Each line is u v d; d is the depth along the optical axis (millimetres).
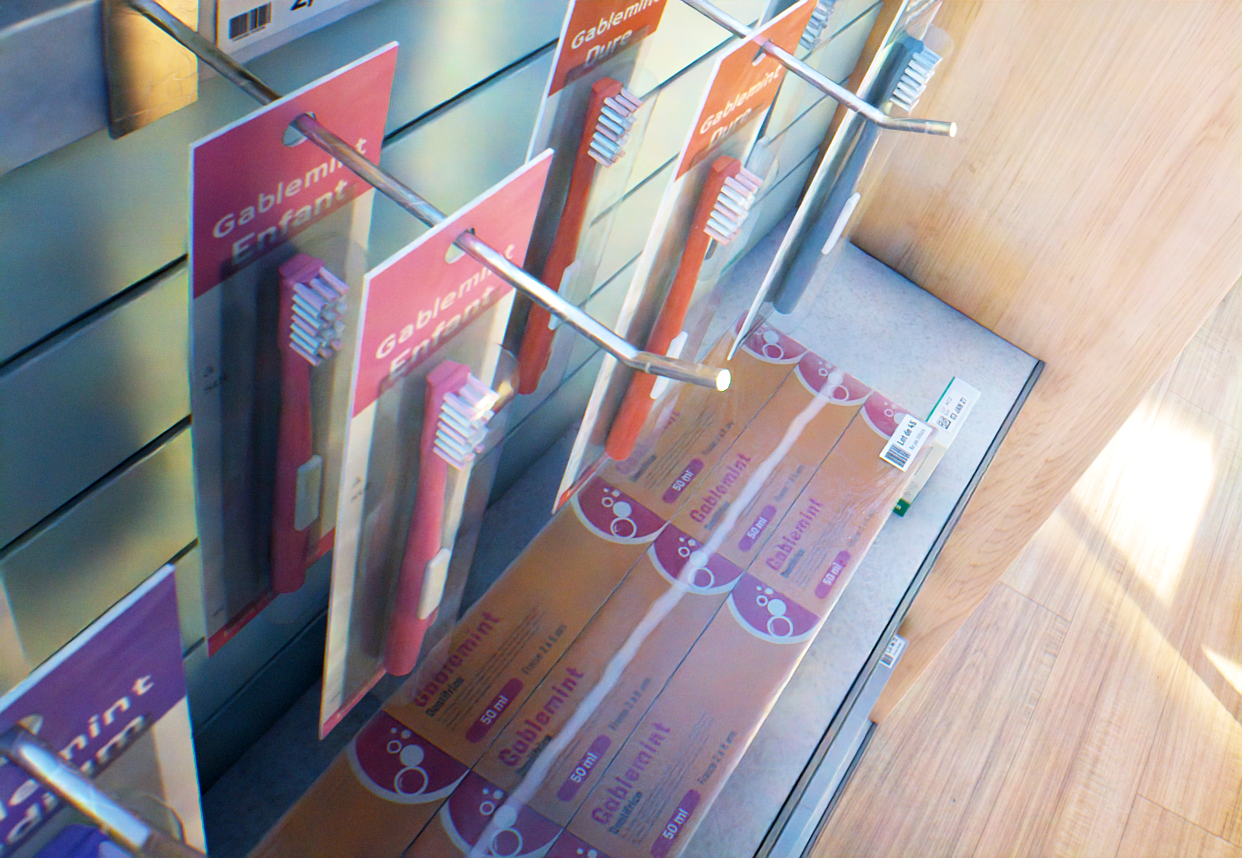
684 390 569
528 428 624
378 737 379
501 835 376
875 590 722
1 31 185
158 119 231
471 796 381
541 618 445
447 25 343
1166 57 807
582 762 410
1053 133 859
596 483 505
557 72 304
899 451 605
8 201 214
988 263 929
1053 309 932
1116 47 814
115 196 244
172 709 160
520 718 411
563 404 661
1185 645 1787
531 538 632
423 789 374
